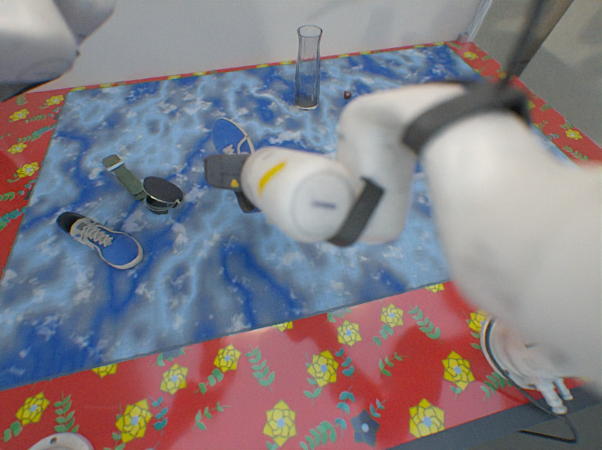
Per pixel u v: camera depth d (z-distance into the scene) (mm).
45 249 576
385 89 892
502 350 449
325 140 759
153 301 518
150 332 488
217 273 549
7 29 189
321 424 419
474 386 446
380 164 224
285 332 490
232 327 493
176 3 778
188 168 702
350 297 522
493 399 437
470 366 462
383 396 438
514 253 105
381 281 541
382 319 503
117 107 838
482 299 124
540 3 118
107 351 471
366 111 200
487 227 117
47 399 435
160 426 417
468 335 488
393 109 170
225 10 819
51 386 445
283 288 532
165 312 507
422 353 472
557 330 95
